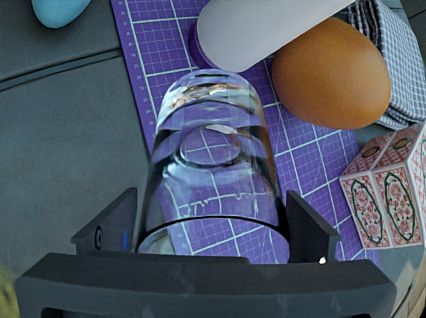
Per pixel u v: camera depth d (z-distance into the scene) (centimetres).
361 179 38.8
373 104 28.4
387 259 46.1
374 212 38.9
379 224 38.8
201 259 10.7
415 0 138.1
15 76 27.5
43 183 27.0
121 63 31.9
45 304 8.1
